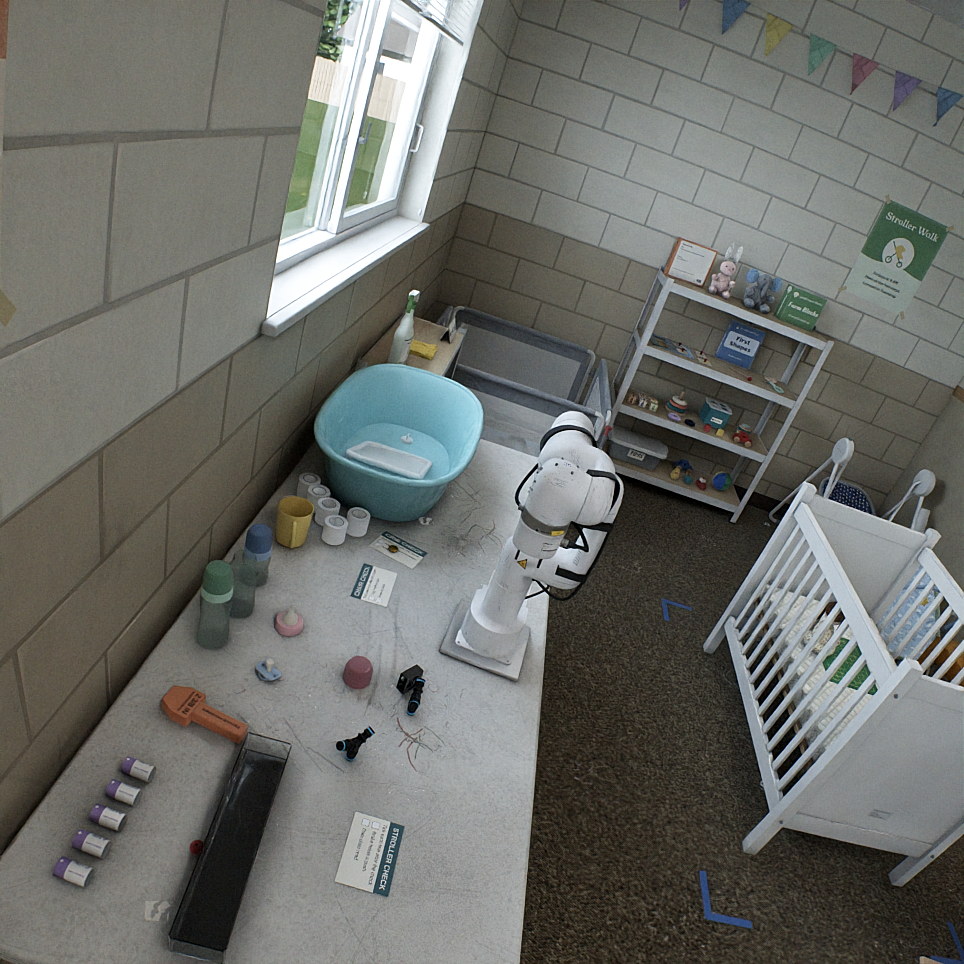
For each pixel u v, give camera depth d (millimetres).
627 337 3976
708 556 3638
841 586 2059
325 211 1922
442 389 2170
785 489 4315
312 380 1851
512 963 902
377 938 880
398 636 1415
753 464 4261
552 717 2324
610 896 1790
